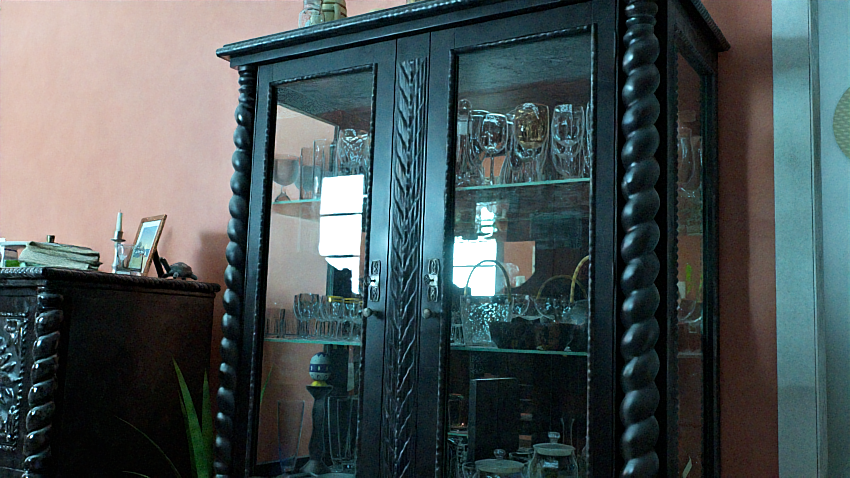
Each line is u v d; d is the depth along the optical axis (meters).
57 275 2.197
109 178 3.196
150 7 3.186
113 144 3.208
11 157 3.577
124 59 3.234
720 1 2.006
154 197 3.040
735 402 1.878
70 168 3.338
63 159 3.371
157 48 3.134
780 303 1.844
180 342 2.569
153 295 2.487
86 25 3.397
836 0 2.796
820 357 1.828
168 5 3.129
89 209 3.240
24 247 2.782
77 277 2.249
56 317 2.208
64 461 2.217
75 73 3.398
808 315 1.810
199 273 2.865
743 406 1.868
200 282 2.636
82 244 3.237
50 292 2.210
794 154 1.865
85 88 3.349
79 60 3.394
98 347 2.318
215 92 2.931
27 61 3.599
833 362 2.670
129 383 2.403
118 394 2.370
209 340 2.671
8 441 2.281
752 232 1.902
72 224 3.287
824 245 2.725
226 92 2.901
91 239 3.210
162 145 3.051
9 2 3.735
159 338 2.501
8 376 2.315
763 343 1.861
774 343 1.849
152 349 2.477
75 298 2.262
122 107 3.205
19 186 3.518
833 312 2.687
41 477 2.158
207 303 2.669
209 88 2.951
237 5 2.924
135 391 2.420
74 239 3.268
